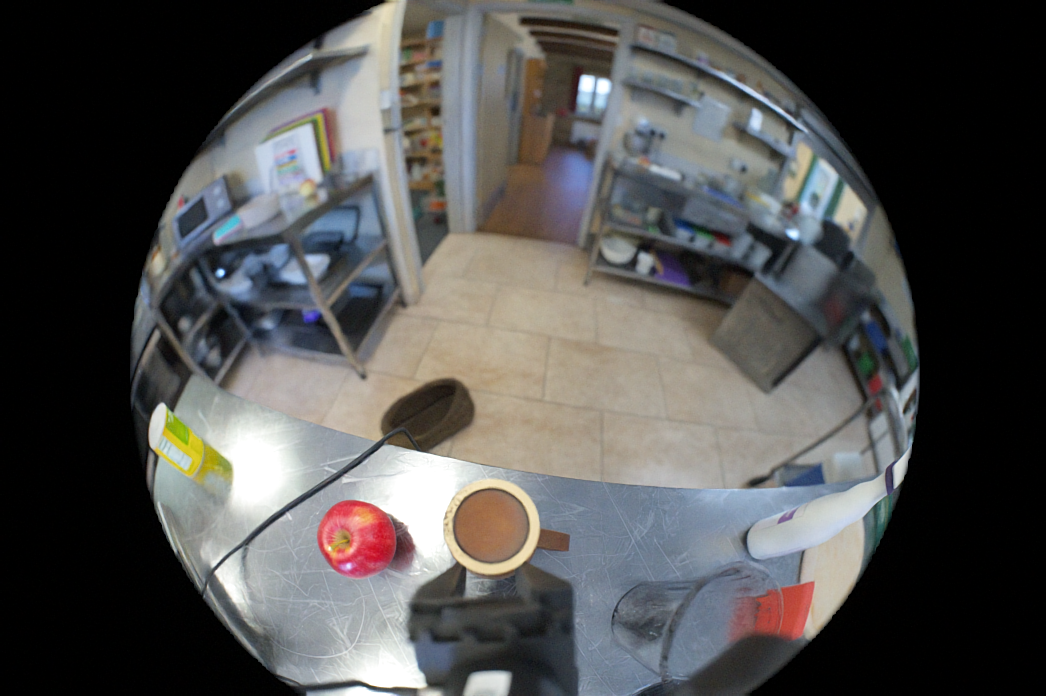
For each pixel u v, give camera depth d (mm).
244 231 694
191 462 215
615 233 2018
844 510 139
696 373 1626
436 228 2476
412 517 266
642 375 1575
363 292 1508
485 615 100
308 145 767
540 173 3967
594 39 2344
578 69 4374
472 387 1429
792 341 1281
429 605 107
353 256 1206
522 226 2600
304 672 118
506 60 1629
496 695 59
